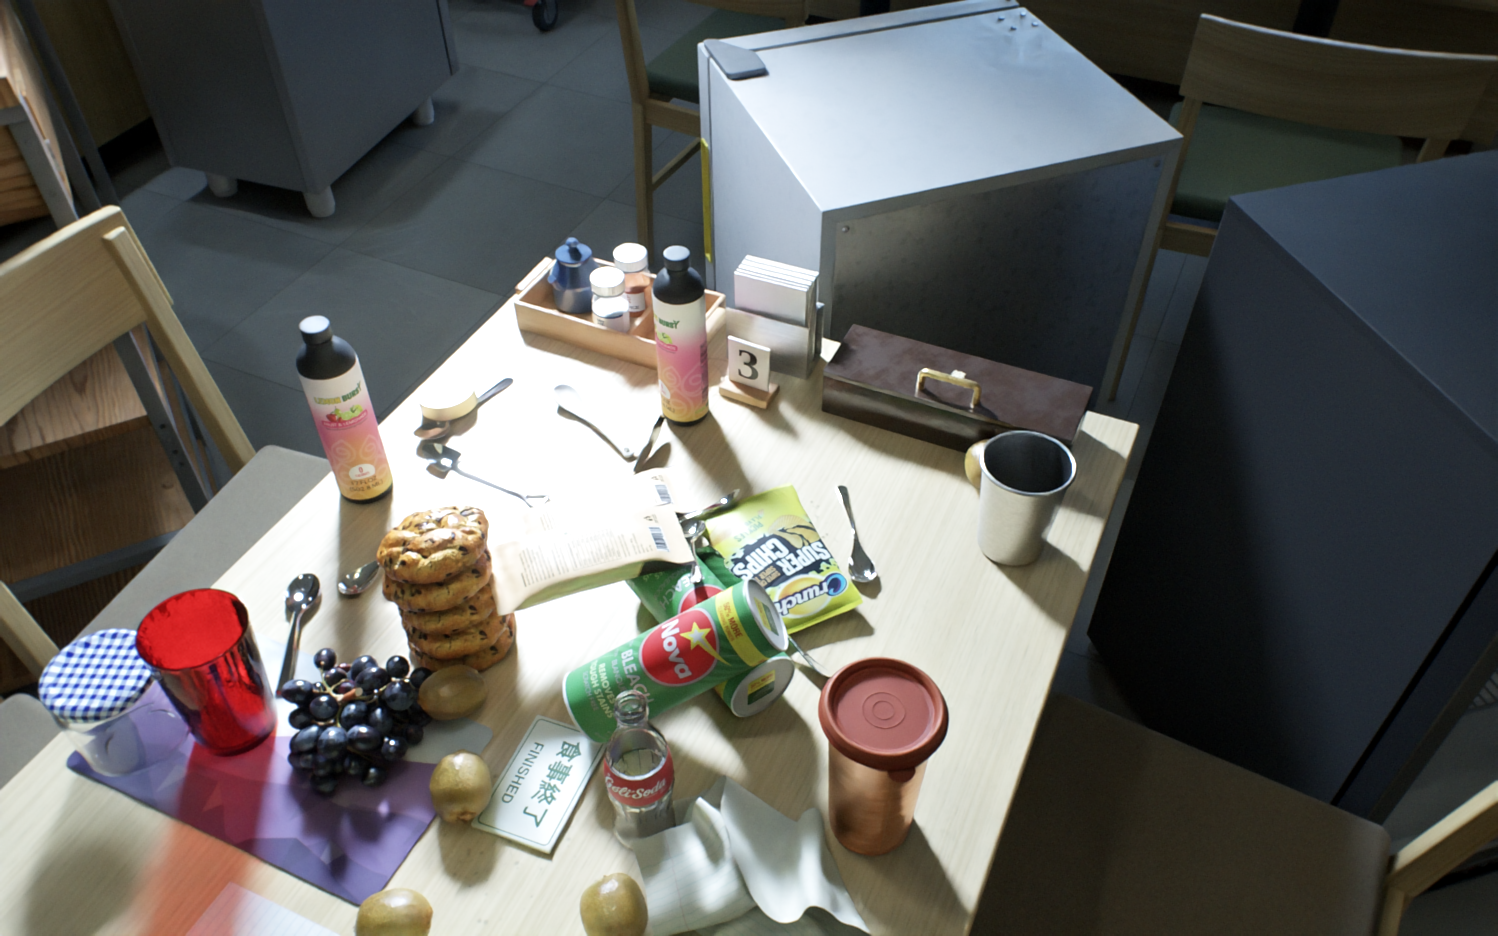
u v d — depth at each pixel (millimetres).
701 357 1240
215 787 981
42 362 1415
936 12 1735
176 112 2738
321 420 1132
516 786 979
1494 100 2977
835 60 1627
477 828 956
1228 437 1491
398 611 1035
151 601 1479
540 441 1281
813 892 872
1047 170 1441
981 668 1071
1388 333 1212
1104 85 1577
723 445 1278
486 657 1059
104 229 1444
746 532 1134
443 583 1003
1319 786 1463
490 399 1329
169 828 957
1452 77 1782
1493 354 1189
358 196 2956
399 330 2578
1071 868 1236
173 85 2686
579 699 971
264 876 929
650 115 2516
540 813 961
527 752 1001
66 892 919
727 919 885
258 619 1107
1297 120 1900
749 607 937
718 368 1372
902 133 1487
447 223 2876
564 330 1387
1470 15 2881
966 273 1507
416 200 2946
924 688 870
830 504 1216
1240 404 1455
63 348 1436
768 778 990
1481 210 1375
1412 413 1193
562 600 1124
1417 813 1659
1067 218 1505
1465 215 1368
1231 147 2284
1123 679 1887
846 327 1497
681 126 2496
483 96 3328
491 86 3370
